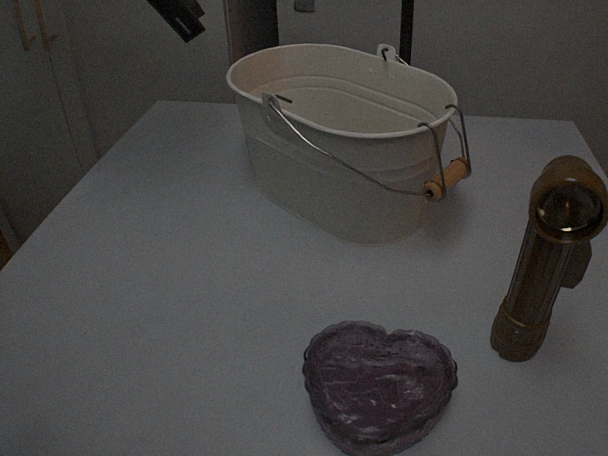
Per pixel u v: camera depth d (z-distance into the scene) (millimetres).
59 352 354
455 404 338
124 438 292
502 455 294
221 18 897
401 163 445
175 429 307
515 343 360
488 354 380
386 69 581
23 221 1233
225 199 573
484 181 616
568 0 900
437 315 422
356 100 626
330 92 646
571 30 929
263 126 500
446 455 297
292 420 324
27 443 275
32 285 420
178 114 771
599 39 933
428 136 445
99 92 1001
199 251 490
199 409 326
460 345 390
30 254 459
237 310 422
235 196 579
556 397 336
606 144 1051
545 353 377
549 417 320
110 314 402
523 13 920
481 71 986
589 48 944
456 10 927
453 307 430
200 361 367
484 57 970
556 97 1002
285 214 552
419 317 420
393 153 435
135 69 968
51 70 972
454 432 315
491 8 920
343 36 968
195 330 397
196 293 437
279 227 531
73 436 286
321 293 445
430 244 509
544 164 652
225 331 399
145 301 422
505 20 930
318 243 509
